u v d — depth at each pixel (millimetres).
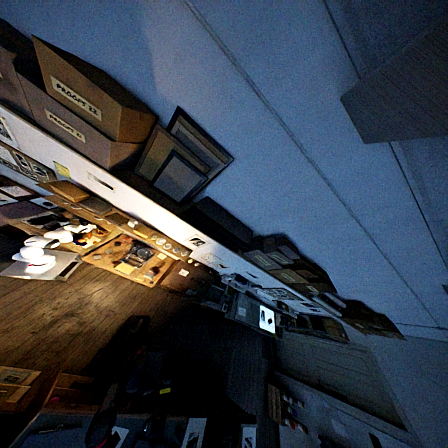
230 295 2533
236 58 489
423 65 261
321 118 550
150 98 652
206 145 730
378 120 433
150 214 1475
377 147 572
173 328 2291
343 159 636
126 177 810
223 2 412
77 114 563
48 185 1254
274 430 2352
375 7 349
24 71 518
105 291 2020
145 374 1055
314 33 412
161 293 2493
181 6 437
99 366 1510
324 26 399
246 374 2605
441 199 635
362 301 1739
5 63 491
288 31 421
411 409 1806
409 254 961
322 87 488
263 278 2028
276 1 390
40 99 549
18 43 514
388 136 447
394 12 346
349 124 542
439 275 1039
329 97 501
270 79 506
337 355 2681
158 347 1245
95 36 541
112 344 1668
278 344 3469
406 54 269
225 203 1053
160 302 2396
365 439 1845
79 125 586
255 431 1648
